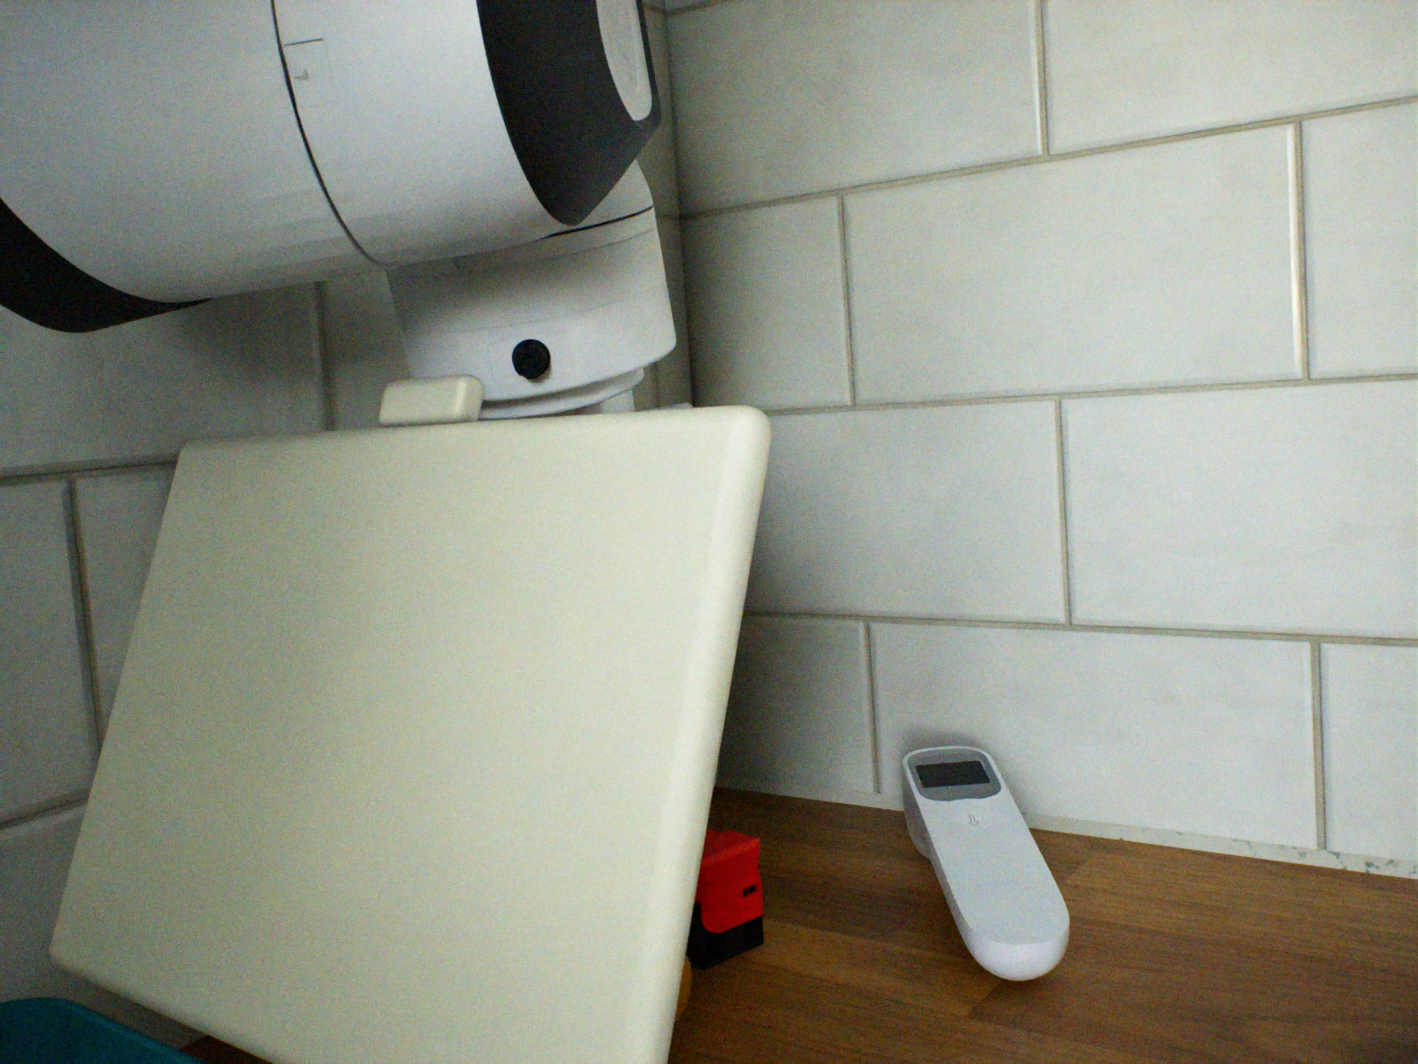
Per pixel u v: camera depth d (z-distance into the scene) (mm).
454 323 402
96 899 340
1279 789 543
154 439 435
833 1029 425
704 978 468
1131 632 570
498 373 404
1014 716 604
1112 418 564
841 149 621
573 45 299
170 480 440
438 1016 258
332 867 288
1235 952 460
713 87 656
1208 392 541
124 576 427
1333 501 520
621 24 329
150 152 297
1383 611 514
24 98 291
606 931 239
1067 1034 411
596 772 250
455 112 292
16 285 318
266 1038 286
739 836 493
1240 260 529
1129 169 549
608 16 318
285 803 304
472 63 287
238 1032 292
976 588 608
